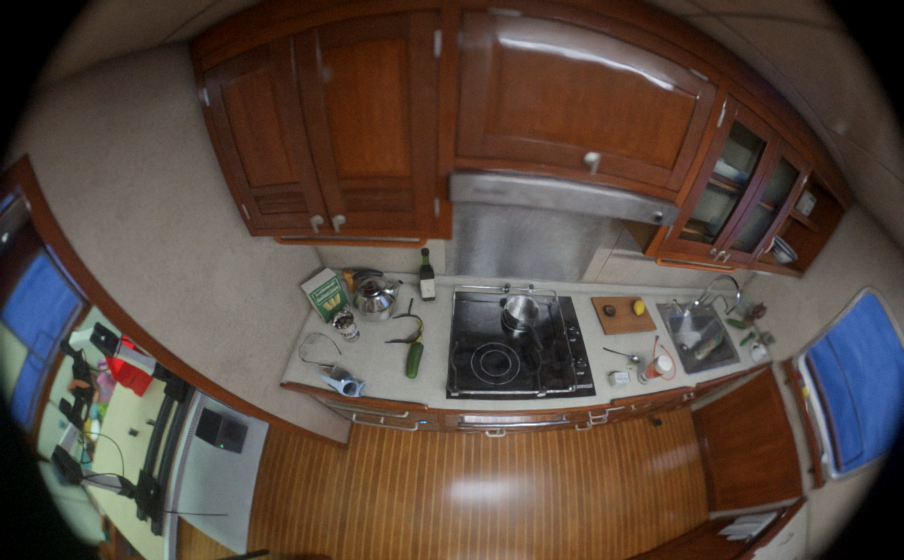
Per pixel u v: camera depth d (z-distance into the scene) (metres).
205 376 0.448
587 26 0.263
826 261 0.438
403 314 1.037
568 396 0.819
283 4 0.212
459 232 0.991
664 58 0.268
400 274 1.169
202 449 0.898
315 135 0.445
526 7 0.255
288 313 0.888
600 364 0.916
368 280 1.034
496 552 0.861
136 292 0.264
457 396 0.825
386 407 0.788
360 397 0.773
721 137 0.348
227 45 0.245
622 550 0.731
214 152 0.437
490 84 0.379
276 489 1.006
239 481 0.839
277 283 0.815
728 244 0.574
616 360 0.925
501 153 0.478
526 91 0.381
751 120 0.282
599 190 0.491
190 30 0.154
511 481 1.221
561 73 0.345
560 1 0.233
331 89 0.376
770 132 0.275
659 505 0.918
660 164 0.448
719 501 0.691
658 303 1.151
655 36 0.239
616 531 0.856
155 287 0.317
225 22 0.197
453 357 0.937
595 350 0.965
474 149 0.475
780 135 0.269
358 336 0.983
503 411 0.790
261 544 0.658
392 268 1.161
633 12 0.213
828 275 0.424
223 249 0.541
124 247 0.228
